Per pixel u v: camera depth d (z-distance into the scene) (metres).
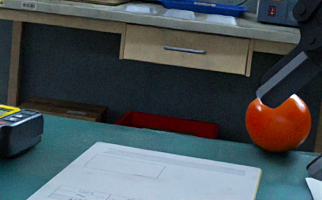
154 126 2.707
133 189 0.518
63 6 2.153
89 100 2.945
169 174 0.564
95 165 0.565
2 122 0.548
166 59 2.161
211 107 2.880
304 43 0.390
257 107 0.656
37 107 2.560
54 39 2.919
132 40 2.165
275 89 0.396
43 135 0.642
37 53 2.940
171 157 0.612
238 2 2.789
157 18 2.120
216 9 2.439
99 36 2.891
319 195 0.551
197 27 2.108
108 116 2.946
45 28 2.916
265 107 0.648
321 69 0.403
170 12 2.171
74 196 0.489
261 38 2.088
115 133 0.679
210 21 2.139
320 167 0.368
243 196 0.530
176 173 0.568
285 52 2.125
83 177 0.532
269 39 2.085
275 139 0.643
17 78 2.888
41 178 0.524
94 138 0.652
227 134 2.891
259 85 2.837
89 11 2.144
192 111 2.893
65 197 0.484
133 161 0.588
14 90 2.898
